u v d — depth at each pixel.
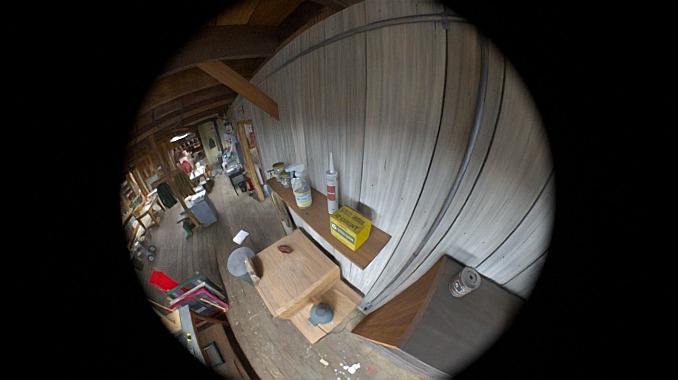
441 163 0.307
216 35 0.248
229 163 3.734
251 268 0.887
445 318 0.208
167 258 1.570
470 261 0.313
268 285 0.875
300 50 0.423
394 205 0.489
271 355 0.874
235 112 2.079
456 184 0.279
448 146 0.273
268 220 2.929
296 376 0.685
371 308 1.229
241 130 2.366
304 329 0.800
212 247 2.155
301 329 0.797
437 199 0.355
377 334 0.365
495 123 0.159
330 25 0.275
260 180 3.486
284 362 0.827
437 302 0.253
